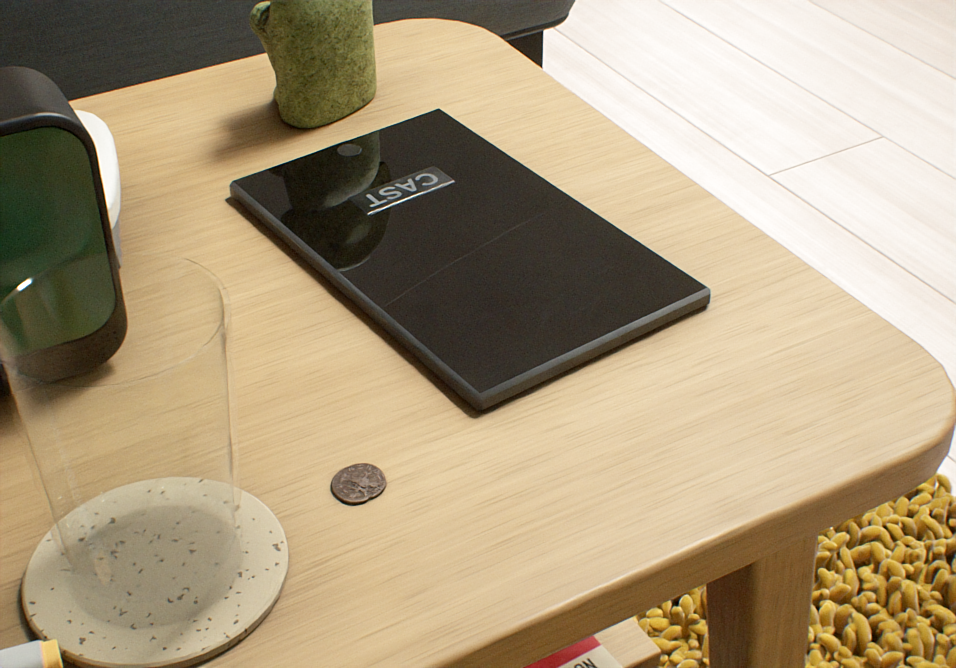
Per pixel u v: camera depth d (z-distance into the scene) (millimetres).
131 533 529
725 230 689
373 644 493
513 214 686
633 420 582
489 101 793
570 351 603
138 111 789
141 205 714
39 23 1014
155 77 1077
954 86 1621
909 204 1435
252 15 755
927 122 1560
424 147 737
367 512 542
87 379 607
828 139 1537
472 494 549
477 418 584
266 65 830
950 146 1520
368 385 602
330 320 638
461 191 703
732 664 670
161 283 662
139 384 604
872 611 995
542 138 761
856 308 639
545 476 557
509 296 634
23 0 1001
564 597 508
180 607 501
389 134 748
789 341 621
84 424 585
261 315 641
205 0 1065
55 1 1012
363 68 777
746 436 573
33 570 516
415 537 532
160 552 521
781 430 576
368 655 489
